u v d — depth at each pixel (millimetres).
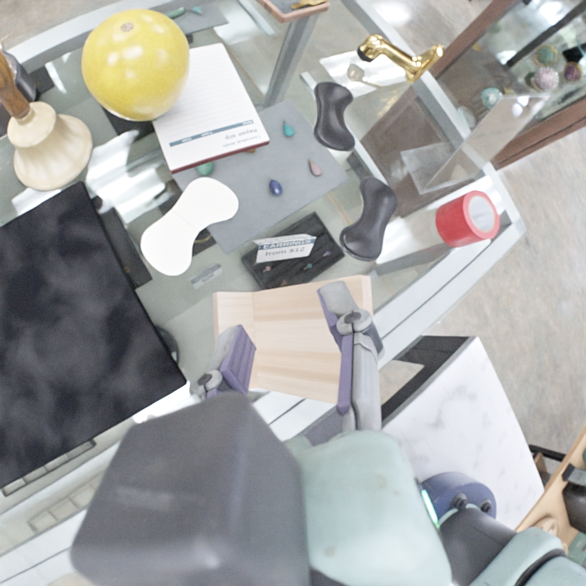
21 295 227
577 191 2025
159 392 252
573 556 989
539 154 1910
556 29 864
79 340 238
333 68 1481
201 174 503
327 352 197
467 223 311
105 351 244
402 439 381
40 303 231
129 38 164
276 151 549
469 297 1541
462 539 290
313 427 927
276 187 528
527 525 928
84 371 236
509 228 410
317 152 570
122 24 162
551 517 974
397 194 1273
